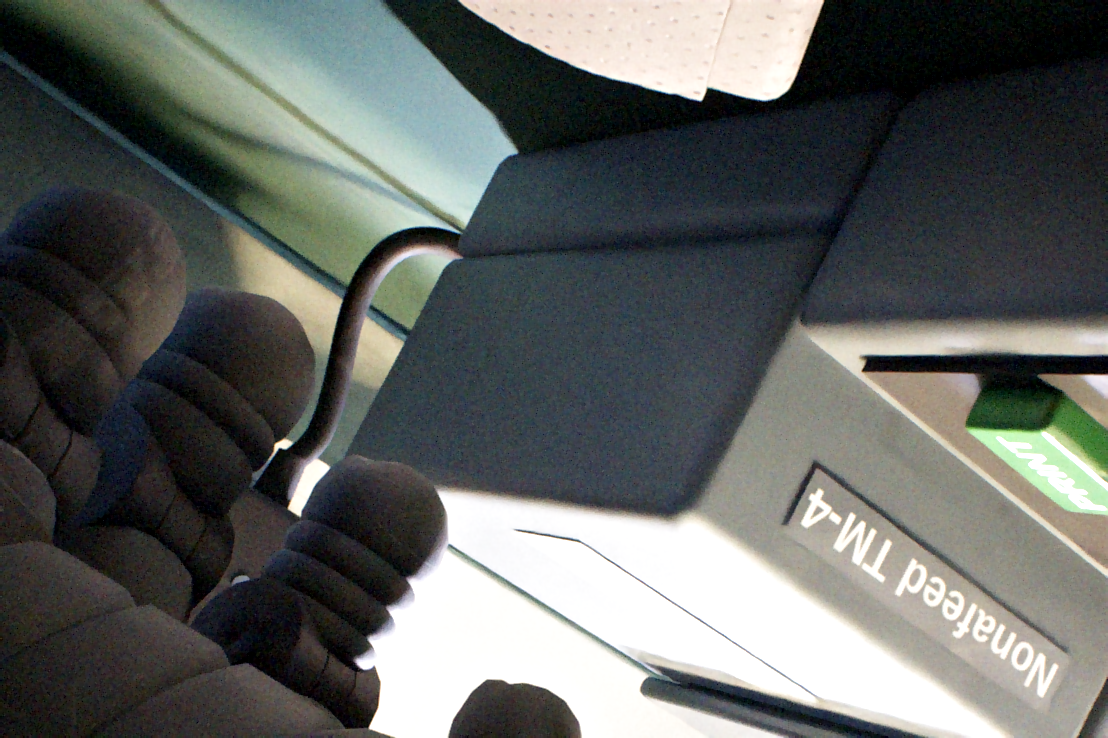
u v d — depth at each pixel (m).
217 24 0.433
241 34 0.432
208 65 0.462
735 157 0.326
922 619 0.319
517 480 0.335
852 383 0.303
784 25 0.244
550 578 0.395
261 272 0.574
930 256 0.269
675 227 0.334
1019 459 0.270
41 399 0.140
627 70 0.263
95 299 0.142
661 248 0.333
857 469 0.306
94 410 0.145
